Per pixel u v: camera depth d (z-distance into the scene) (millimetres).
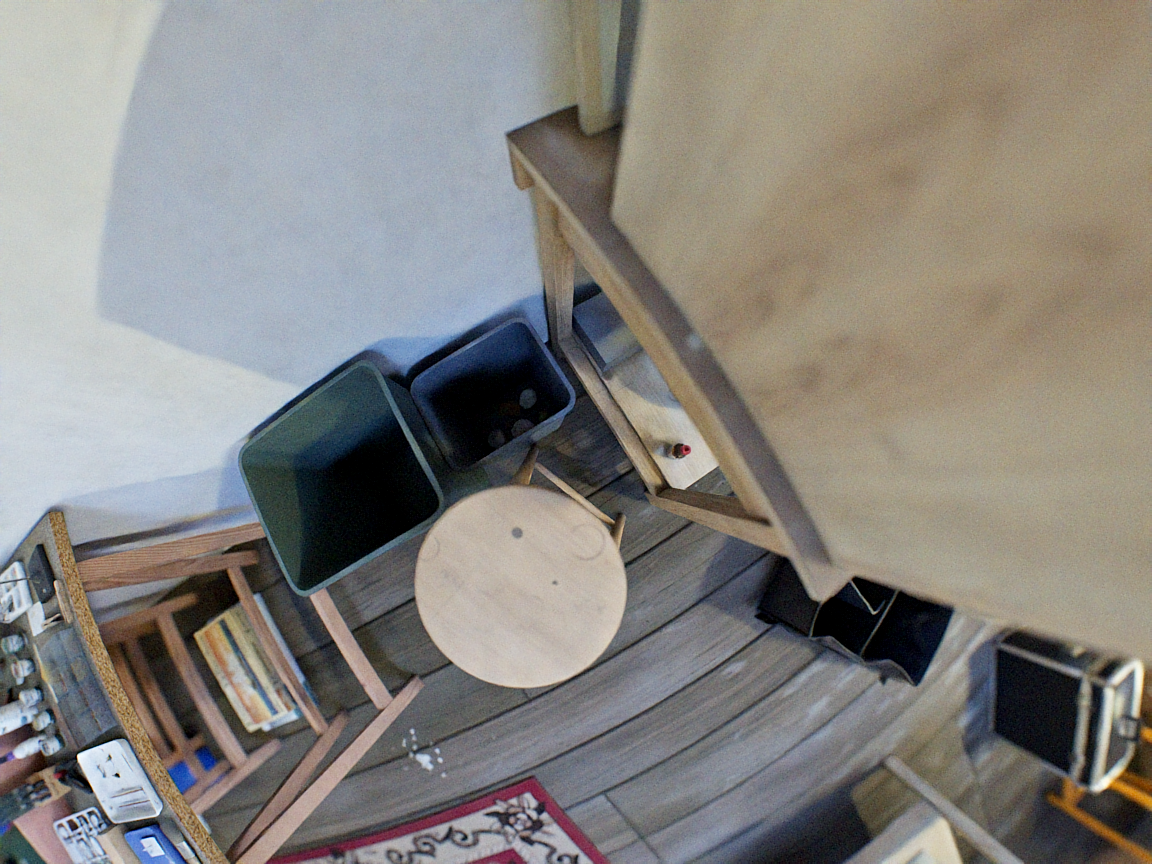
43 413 264
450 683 1036
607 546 496
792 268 193
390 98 275
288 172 280
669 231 286
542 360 839
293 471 726
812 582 314
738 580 1071
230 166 238
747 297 248
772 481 327
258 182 269
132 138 165
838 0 81
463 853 927
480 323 821
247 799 946
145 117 161
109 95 133
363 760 990
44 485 329
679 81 173
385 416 851
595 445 1133
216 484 691
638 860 923
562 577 493
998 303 96
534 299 862
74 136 134
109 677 325
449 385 873
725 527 548
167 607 932
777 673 1022
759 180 175
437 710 1021
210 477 651
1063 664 696
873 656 989
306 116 244
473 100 324
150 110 160
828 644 831
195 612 1059
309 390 638
